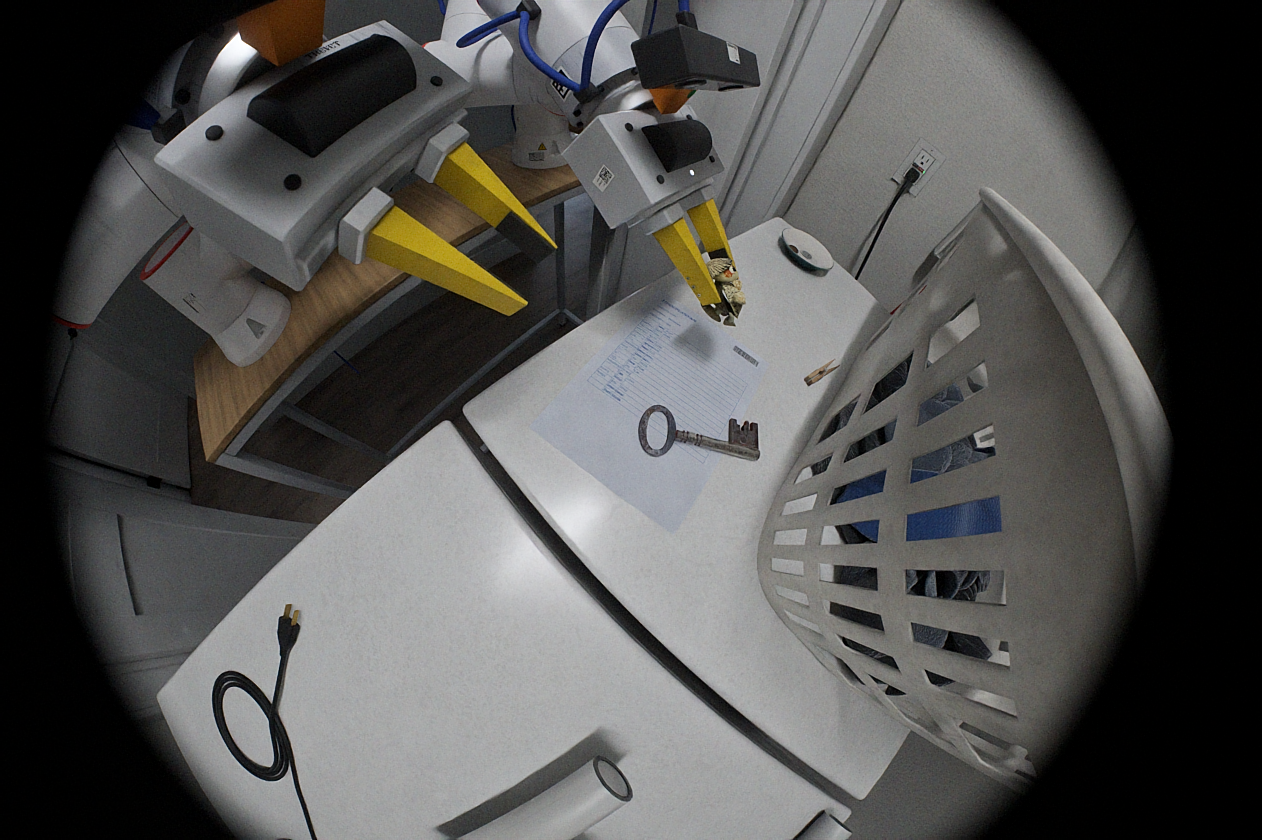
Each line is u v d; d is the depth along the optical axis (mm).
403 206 461
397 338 1402
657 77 96
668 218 179
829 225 596
